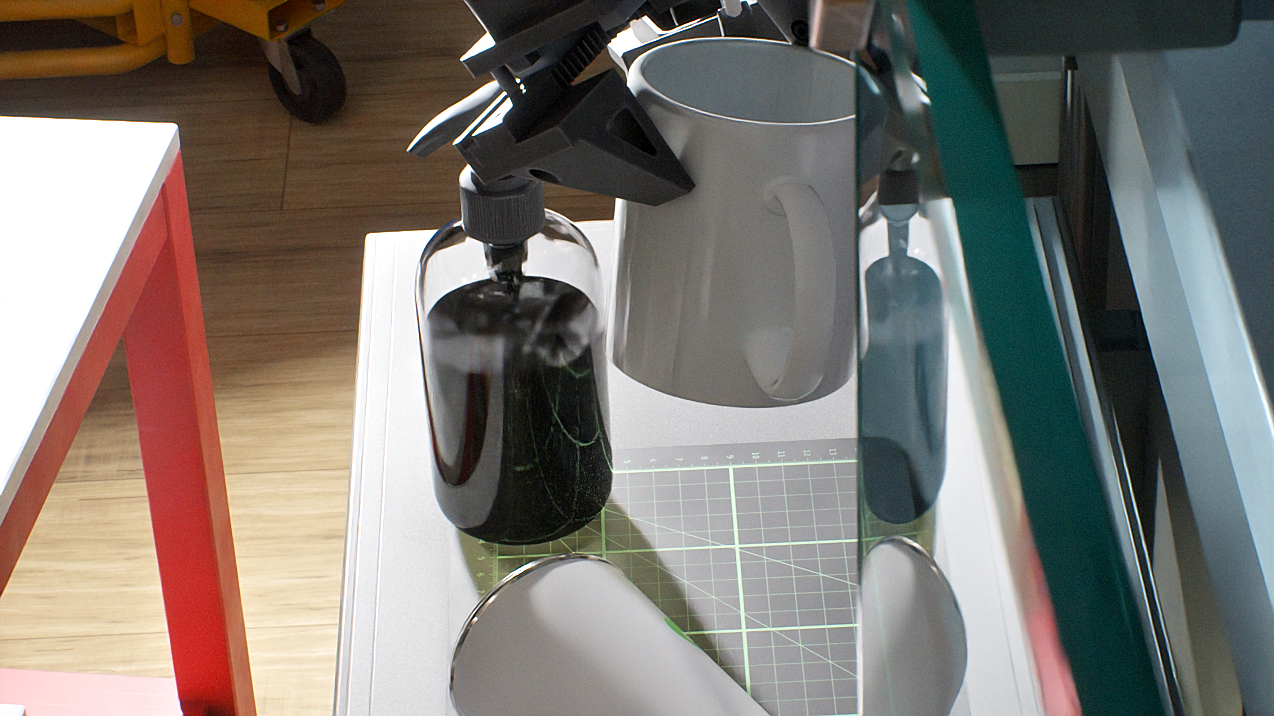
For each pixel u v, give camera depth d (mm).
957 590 1287
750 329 1081
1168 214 1132
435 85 3174
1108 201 1605
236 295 2901
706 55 1122
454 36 3247
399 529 1333
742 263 1072
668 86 1117
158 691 2145
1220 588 1199
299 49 3084
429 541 1326
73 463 2715
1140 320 1478
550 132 1032
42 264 1824
